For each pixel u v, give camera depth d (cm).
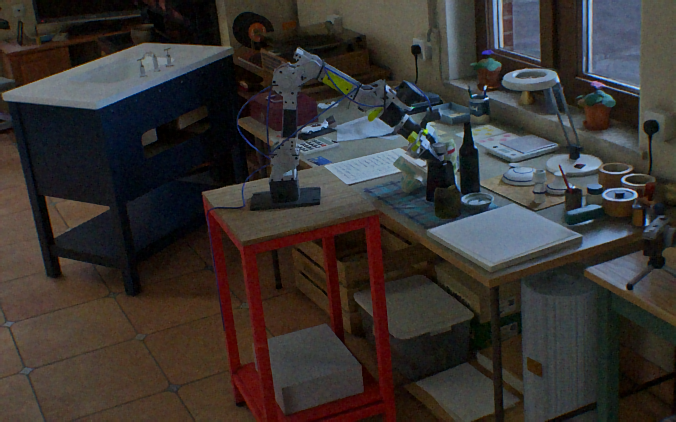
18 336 409.9
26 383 374.1
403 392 343.6
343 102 411.3
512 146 333.2
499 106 366.9
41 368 383.5
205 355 380.4
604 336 260.5
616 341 261.5
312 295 409.4
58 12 670.7
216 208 303.5
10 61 642.4
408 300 365.1
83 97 409.2
